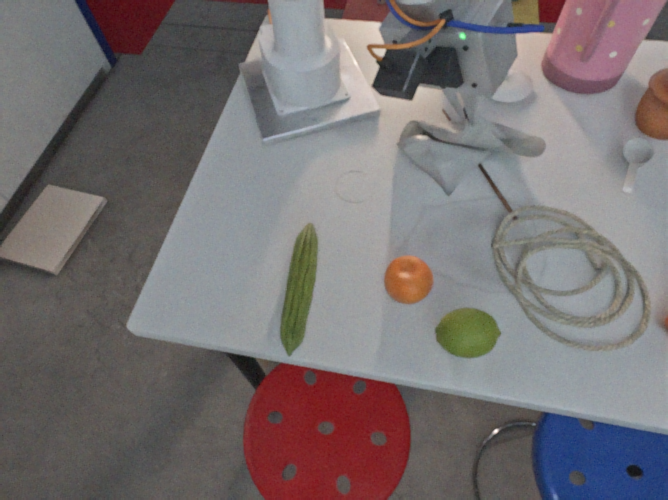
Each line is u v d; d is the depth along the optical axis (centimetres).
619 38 67.0
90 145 180.3
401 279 54.5
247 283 61.2
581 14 67.3
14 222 162.4
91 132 184.1
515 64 81.1
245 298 60.1
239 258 63.3
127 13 226.3
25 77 161.3
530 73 79.6
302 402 80.0
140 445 121.3
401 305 58.4
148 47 211.3
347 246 63.4
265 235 65.1
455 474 113.7
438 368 54.0
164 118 186.1
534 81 78.5
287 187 69.4
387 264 61.6
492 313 57.2
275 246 64.0
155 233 156.7
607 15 61.1
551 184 67.0
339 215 66.2
